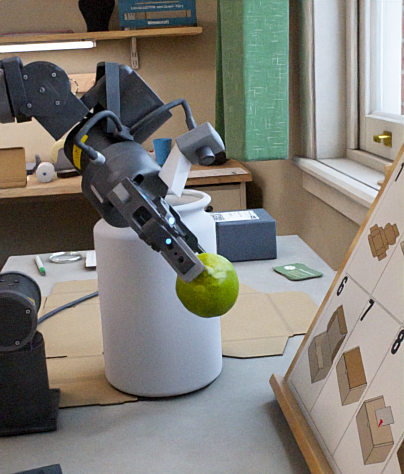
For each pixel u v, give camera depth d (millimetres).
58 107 713
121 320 819
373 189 1390
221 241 1364
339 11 1750
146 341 813
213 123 3093
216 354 859
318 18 1749
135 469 694
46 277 1347
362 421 620
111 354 845
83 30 2960
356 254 772
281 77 1762
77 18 2948
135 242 789
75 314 1128
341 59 1776
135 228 626
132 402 831
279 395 776
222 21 1801
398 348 613
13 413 770
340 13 1751
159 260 791
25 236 3122
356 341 690
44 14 2933
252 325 1041
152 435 755
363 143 1742
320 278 1250
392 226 718
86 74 2982
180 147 694
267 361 923
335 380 698
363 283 727
